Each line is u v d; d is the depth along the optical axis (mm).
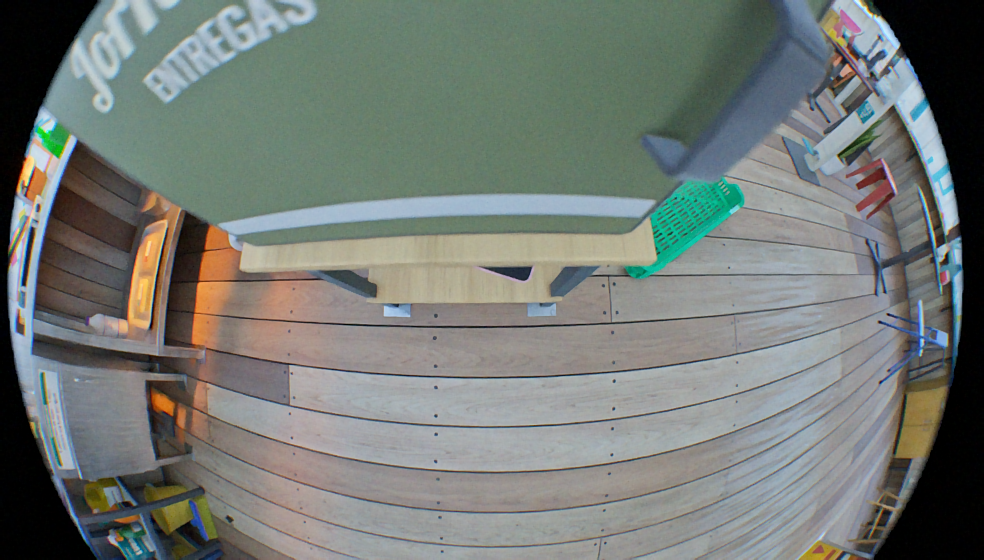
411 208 222
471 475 715
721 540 569
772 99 50
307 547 638
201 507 602
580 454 716
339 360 800
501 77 104
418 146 149
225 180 150
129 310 584
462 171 176
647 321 808
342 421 758
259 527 645
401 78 102
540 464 716
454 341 803
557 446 726
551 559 631
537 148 152
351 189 189
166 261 641
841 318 724
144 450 434
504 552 646
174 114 77
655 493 666
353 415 762
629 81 98
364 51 85
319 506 686
